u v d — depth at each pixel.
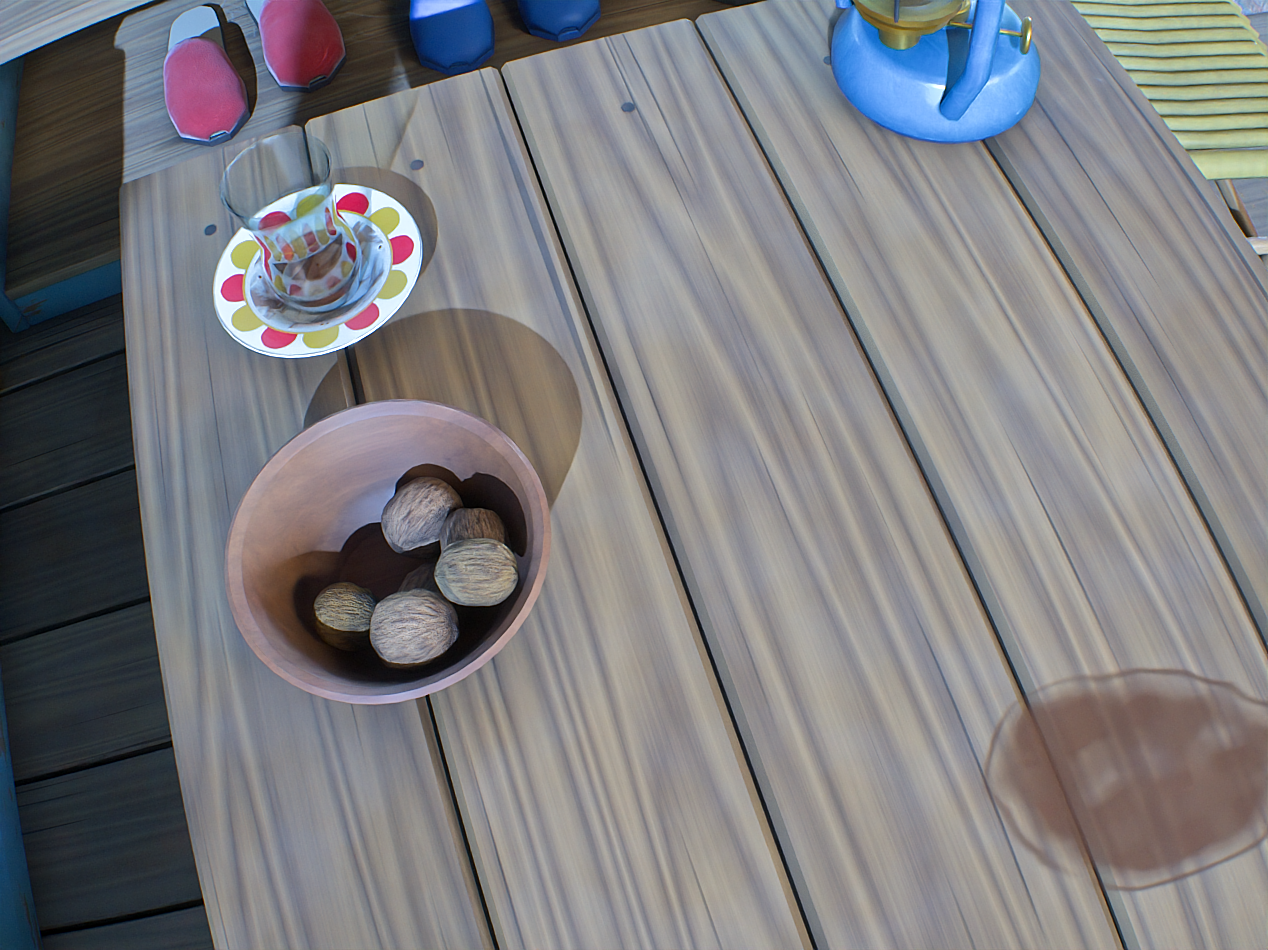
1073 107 0.669
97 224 1.185
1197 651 0.511
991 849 0.478
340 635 0.501
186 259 0.652
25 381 1.184
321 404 0.599
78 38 1.349
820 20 0.711
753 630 0.531
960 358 0.590
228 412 0.601
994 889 0.470
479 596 0.471
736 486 0.564
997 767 0.494
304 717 0.523
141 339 0.627
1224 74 0.905
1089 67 0.685
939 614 0.529
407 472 0.545
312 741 0.517
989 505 0.552
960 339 0.595
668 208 0.644
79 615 1.055
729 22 0.714
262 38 1.256
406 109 0.694
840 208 0.638
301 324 0.606
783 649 0.526
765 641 0.528
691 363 0.597
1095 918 0.459
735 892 0.478
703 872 0.482
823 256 0.627
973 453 0.565
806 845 0.485
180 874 0.935
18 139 1.268
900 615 0.530
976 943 0.460
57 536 1.094
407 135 0.683
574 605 0.541
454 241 0.643
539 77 0.699
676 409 0.585
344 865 0.491
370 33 1.290
